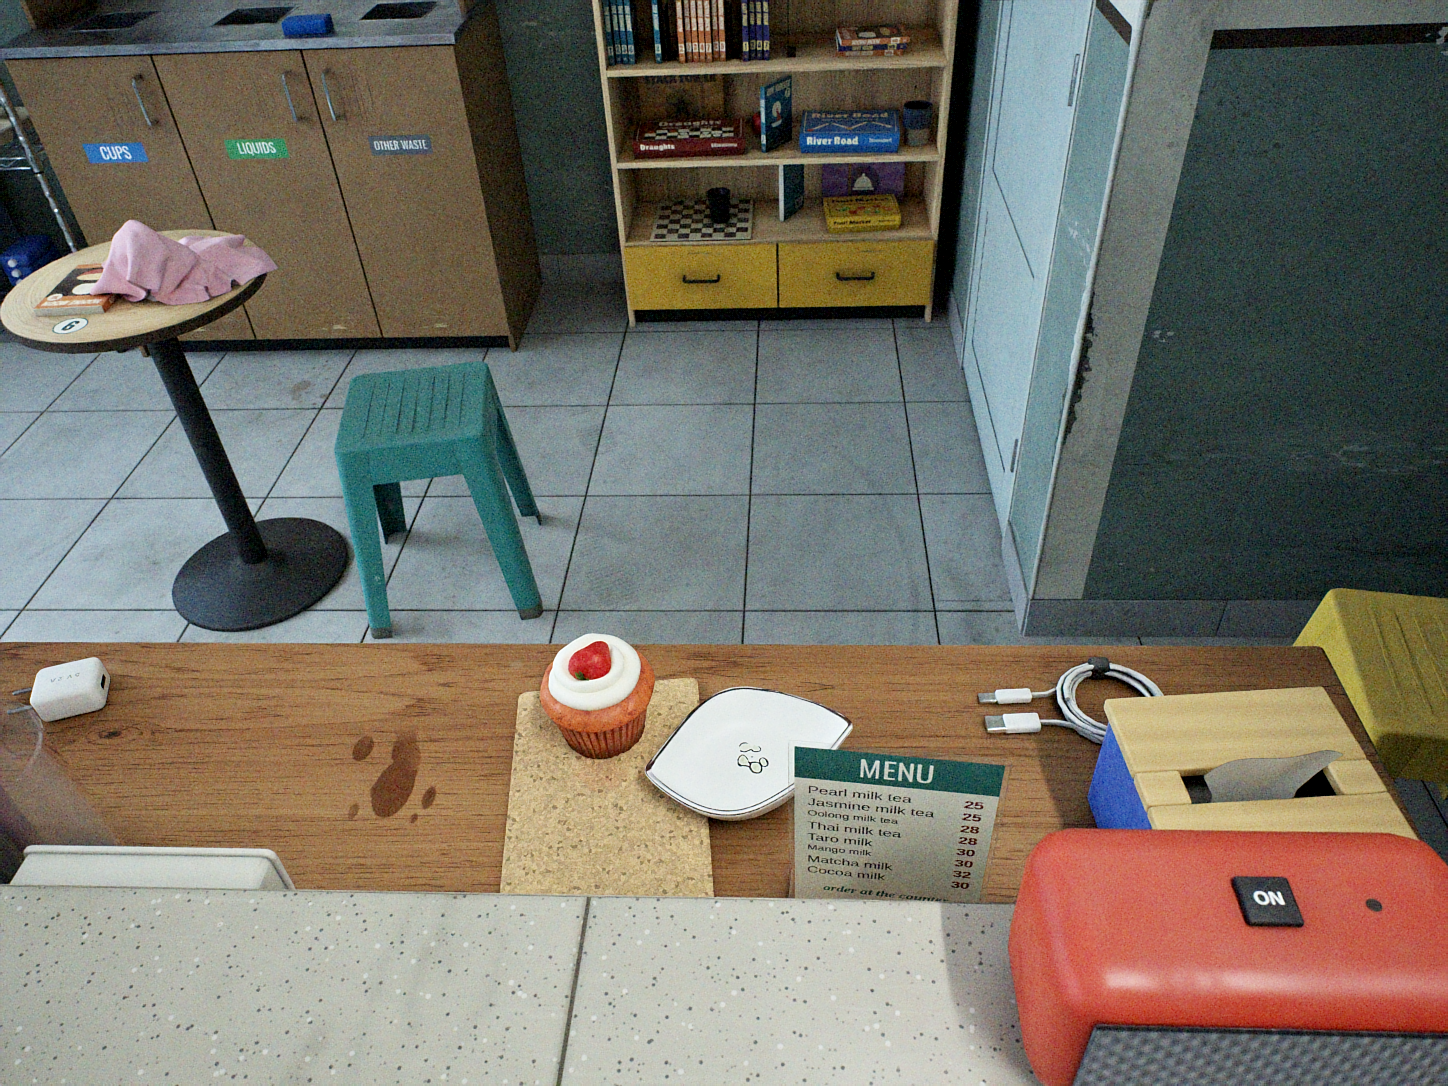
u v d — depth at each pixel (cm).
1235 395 178.2
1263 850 37.6
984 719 72.0
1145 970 34.5
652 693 75.0
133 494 267.0
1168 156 153.3
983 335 263.1
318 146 274.2
